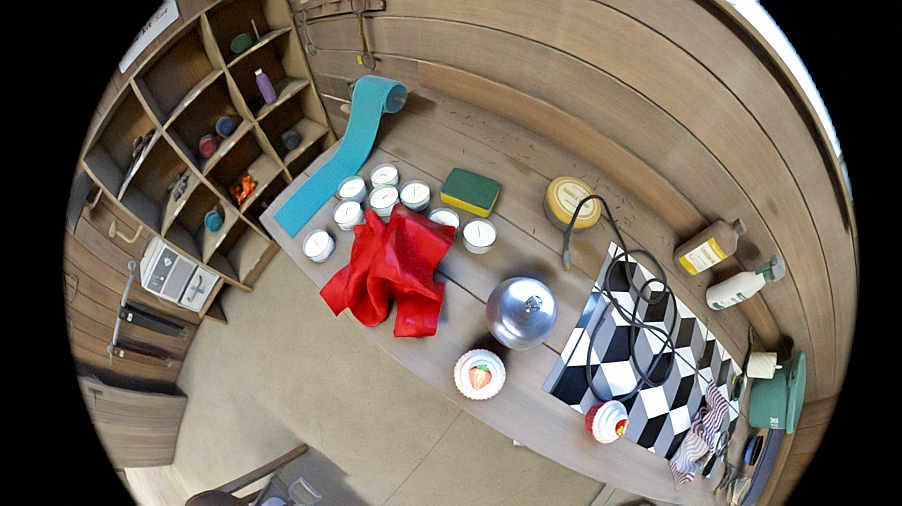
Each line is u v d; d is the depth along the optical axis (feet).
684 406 1.009
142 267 1.526
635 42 0.733
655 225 1.498
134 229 1.325
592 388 1.064
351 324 4.003
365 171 1.519
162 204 1.804
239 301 3.957
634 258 1.379
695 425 0.896
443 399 3.649
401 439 3.357
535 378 1.109
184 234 2.409
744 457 0.641
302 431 3.208
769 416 0.572
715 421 0.911
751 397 0.924
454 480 3.123
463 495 3.012
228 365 3.427
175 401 2.376
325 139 4.213
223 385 3.241
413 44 1.603
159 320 2.185
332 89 2.779
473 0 1.018
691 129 0.898
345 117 3.277
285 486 2.002
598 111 1.310
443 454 3.300
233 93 1.801
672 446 0.911
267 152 3.255
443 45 1.500
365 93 1.288
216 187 2.430
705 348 1.152
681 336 1.187
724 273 1.287
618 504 2.277
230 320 3.784
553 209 1.328
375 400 3.570
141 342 1.754
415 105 1.822
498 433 3.465
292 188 1.464
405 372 3.776
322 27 1.691
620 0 0.549
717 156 0.859
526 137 1.714
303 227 1.350
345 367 3.729
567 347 1.163
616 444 0.964
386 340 1.146
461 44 1.424
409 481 3.071
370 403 3.544
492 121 1.766
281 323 3.896
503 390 1.085
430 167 1.544
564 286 1.287
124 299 1.155
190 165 1.691
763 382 0.841
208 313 3.205
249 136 3.008
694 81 0.648
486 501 2.970
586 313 1.231
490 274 1.293
